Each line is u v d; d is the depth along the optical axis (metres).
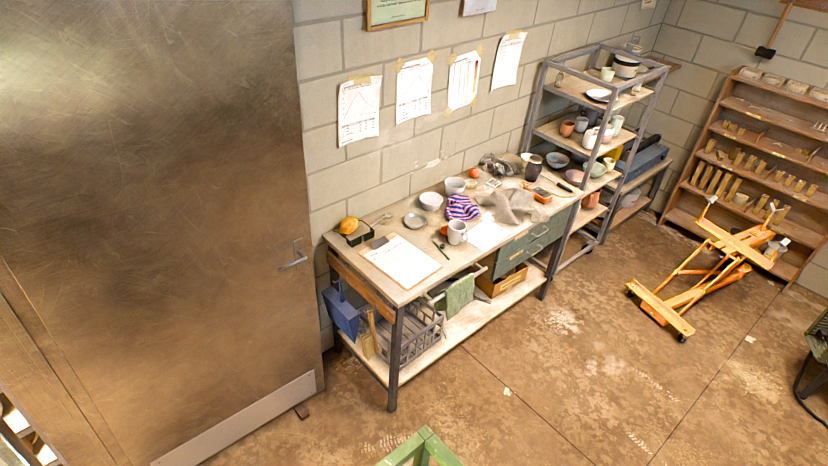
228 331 1.911
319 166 2.045
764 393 2.757
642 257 3.631
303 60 1.741
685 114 3.646
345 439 2.391
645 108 3.854
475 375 2.728
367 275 2.070
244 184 1.604
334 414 2.491
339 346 2.758
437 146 2.513
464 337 2.680
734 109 3.215
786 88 3.004
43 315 1.402
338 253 2.209
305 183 1.768
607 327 3.069
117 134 1.274
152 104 1.291
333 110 1.944
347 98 1.956
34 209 1.242
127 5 1.141
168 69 1.271
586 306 3.200
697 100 3.547
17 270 1.292
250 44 1.374
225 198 1.585
